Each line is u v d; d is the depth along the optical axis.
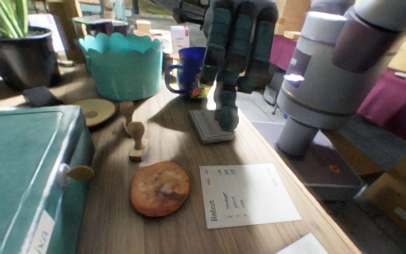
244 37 0.279
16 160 0.181
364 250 0.949
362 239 0.994
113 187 0.268
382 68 0.655
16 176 0.167
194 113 0.425
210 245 0.221
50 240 0.152
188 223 0.239
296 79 0.785
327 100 0.729
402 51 1.046
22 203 0.148
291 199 0.285
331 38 0.636
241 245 0.224
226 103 0.291
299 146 0.987
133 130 0.281
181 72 0.442
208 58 0.277
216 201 0.268
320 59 0.683
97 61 0.394
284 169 0.336
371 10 0.526
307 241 0.227
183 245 0.217
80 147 0.249
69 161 0.209
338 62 0.644
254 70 0.287
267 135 1.183
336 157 1.084
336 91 0.700
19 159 0.182
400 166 1.076
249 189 0.291
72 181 0.211
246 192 0.286
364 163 1.432
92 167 0.291
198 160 0.329
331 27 0.626
